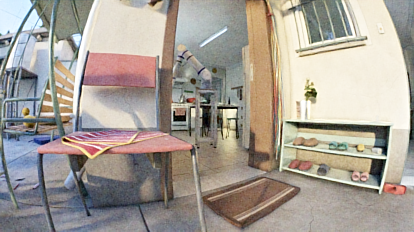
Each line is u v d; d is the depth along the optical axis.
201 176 1.321
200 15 2.846
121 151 0.301
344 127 1.105
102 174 0.692
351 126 1.046
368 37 0.801
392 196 0.481
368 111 0.903
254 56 1.531
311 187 0.974
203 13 2.773
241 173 1.391
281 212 0.727
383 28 0.640
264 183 1.108
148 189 0.832
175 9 0.874
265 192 0.961
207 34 3.709
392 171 0.650
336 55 1.126
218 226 0.650
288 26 1.546
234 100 6.209
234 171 1.449
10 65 1.261
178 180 1.211
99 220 0.555
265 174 1.342
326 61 1.226
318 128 1.336
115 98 0.734
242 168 1.533
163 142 0.398
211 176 1.323
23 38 1.392
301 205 0.762
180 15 2.819
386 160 0.592
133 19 0.747
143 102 0.817
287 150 1.429
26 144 1.411
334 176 0.984
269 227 0.612
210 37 3.819
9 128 0.487
